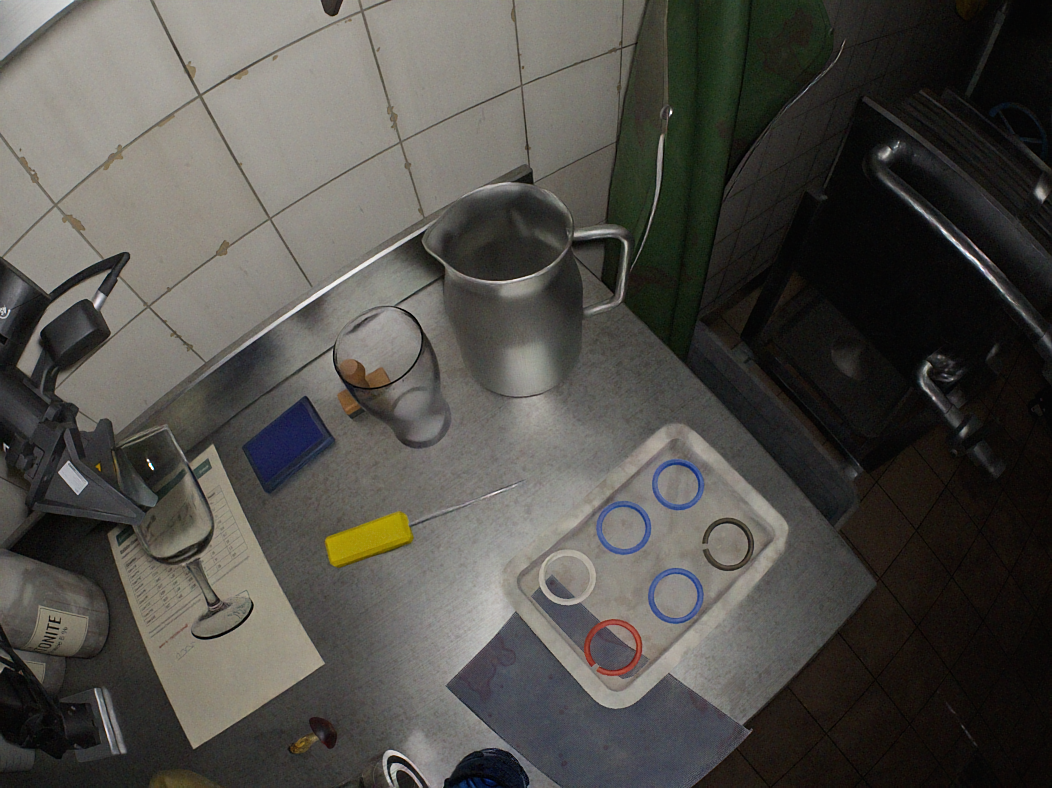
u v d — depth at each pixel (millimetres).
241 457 557
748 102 722
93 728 384
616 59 567
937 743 951
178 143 339
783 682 411
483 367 524
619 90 614
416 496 524
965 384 753
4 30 83
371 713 427
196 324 484
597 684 401
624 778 384
